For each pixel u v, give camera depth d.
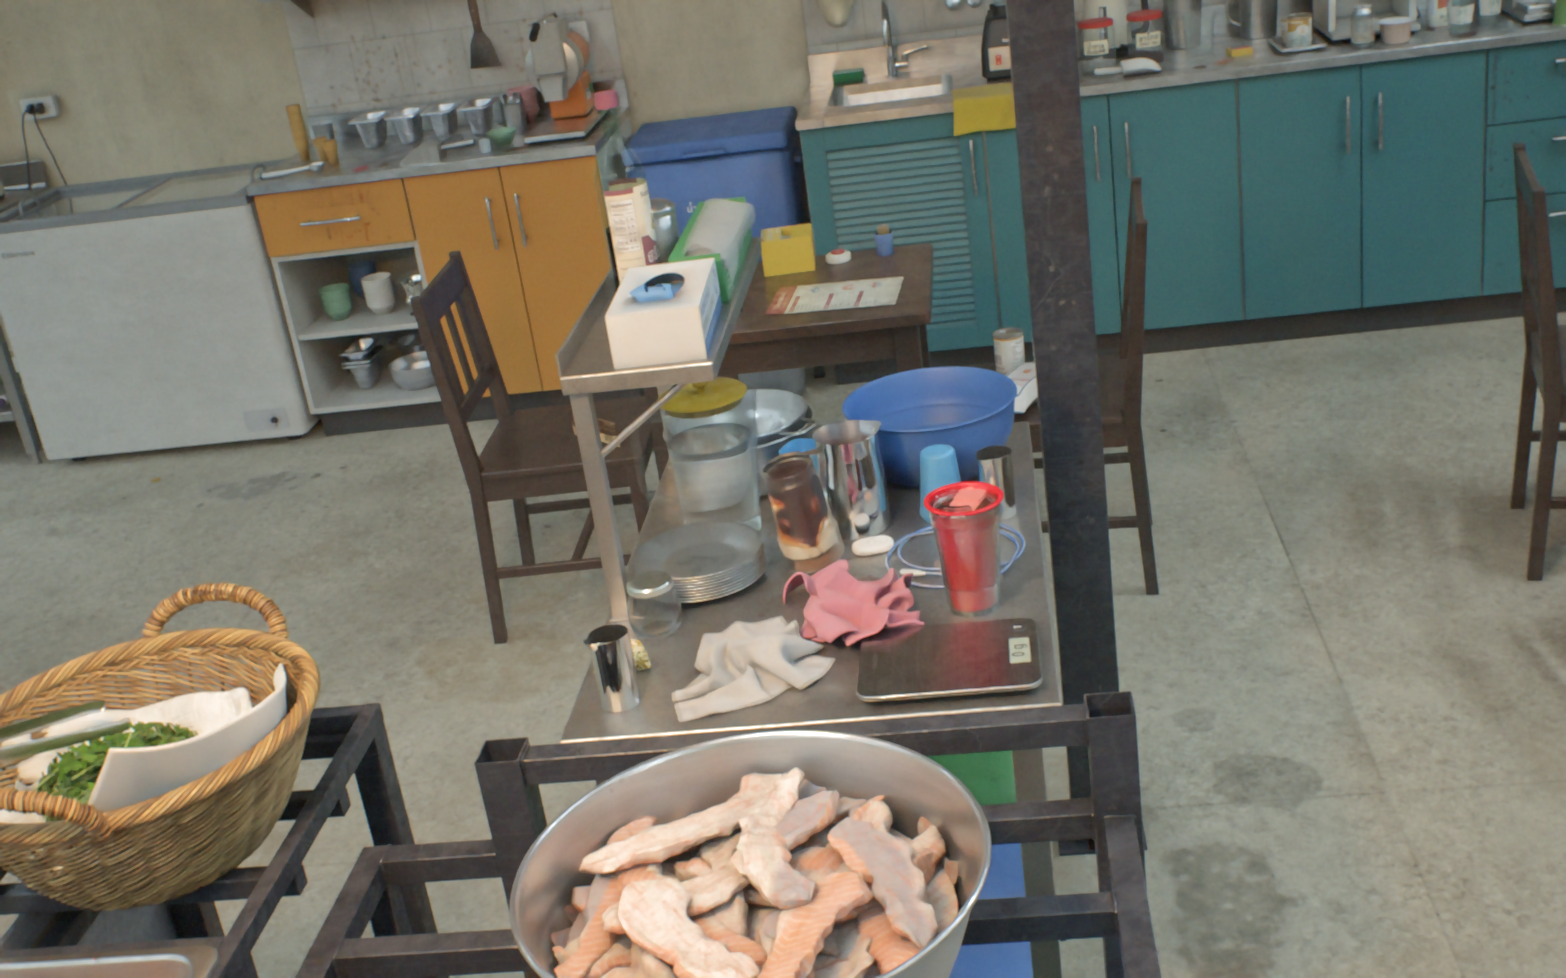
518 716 3.899
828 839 1.637
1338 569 4.019
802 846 1.686
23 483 5.850
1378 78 5.074
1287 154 5.182
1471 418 4.719
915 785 1.694
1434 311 5.408
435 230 5.486
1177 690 3.621
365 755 2.056
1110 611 2.976
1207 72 5.086
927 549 2.405
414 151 5.396
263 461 5.728
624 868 1.648
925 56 5.747
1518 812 3.084
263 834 1.829
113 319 5.684
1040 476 4.750
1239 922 2.909
